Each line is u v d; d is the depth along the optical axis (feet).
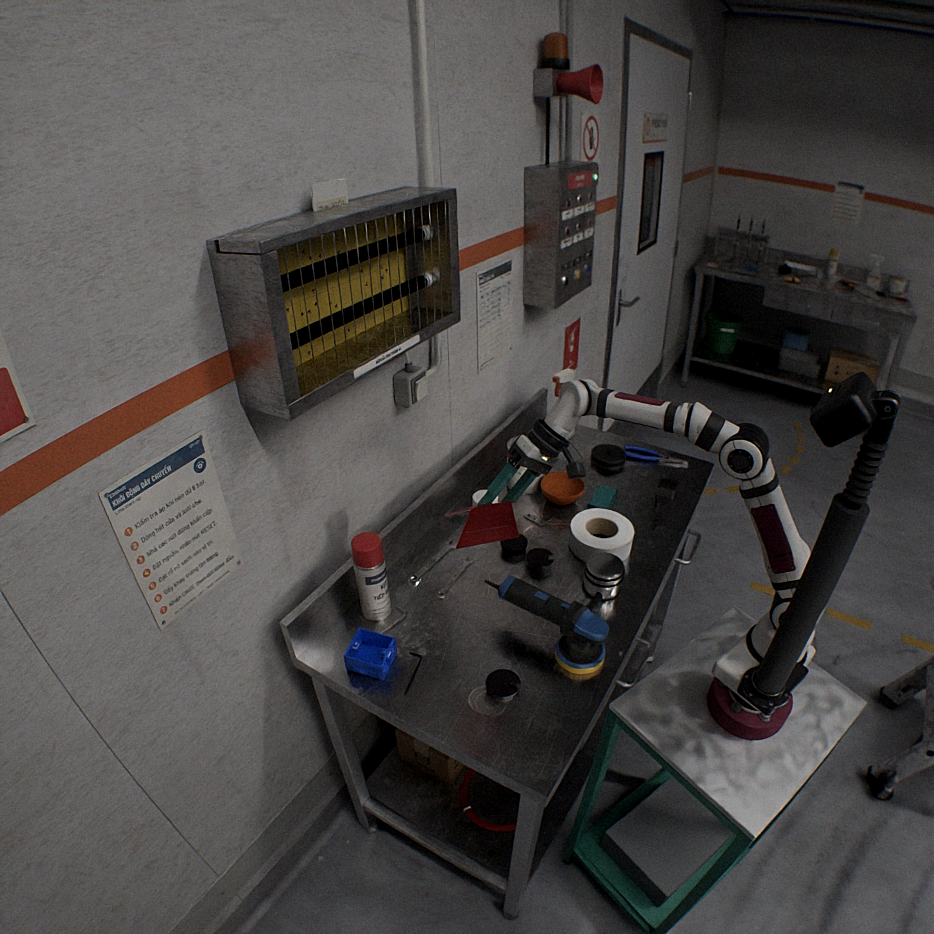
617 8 5.729
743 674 3.046
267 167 2.874
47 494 2.433
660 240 9.690
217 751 3.960
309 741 4.974
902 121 9.362
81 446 2.516
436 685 3.749
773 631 3.039
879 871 4.702
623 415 3.000
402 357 4.471
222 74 2.430
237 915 4.743
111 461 2.684
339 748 4.692
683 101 8.850
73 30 1.784
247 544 3.676
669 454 5.810
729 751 3.306
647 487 5.372
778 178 11.631
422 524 4.905
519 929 4.827
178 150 2.416
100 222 2.240
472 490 5.460
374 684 3.775
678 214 10.355
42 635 2.578
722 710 3.404
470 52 3.897
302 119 2.936
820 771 5.762
